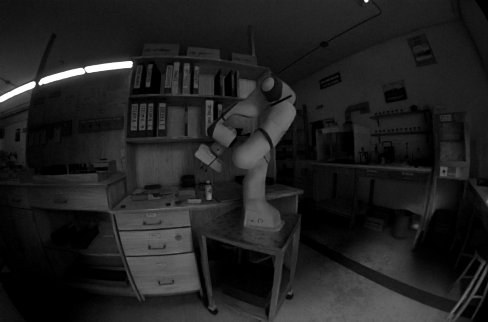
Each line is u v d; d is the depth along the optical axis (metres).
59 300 0.418
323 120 2.943
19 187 0.423
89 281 0.698
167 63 1.148
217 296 0.767
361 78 1.994
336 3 1.057
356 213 1.819
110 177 0.980
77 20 0.820
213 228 0.748
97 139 1.188
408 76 1.218
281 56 2.486
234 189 1.283
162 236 0.856
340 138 2.408
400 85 1.383
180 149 1.486
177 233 0.889
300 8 1.293
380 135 1.740
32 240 0.455
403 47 1.121
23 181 0.478
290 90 0.682
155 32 1.631
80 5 0.641
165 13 1.318
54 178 0.602
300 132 3.615
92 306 0.561
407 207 1.411
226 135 0.913
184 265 0.903
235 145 1.676
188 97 1.247
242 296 0.721
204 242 0.765
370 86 1.874
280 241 0.598
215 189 1.345
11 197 0.379
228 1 1.264
